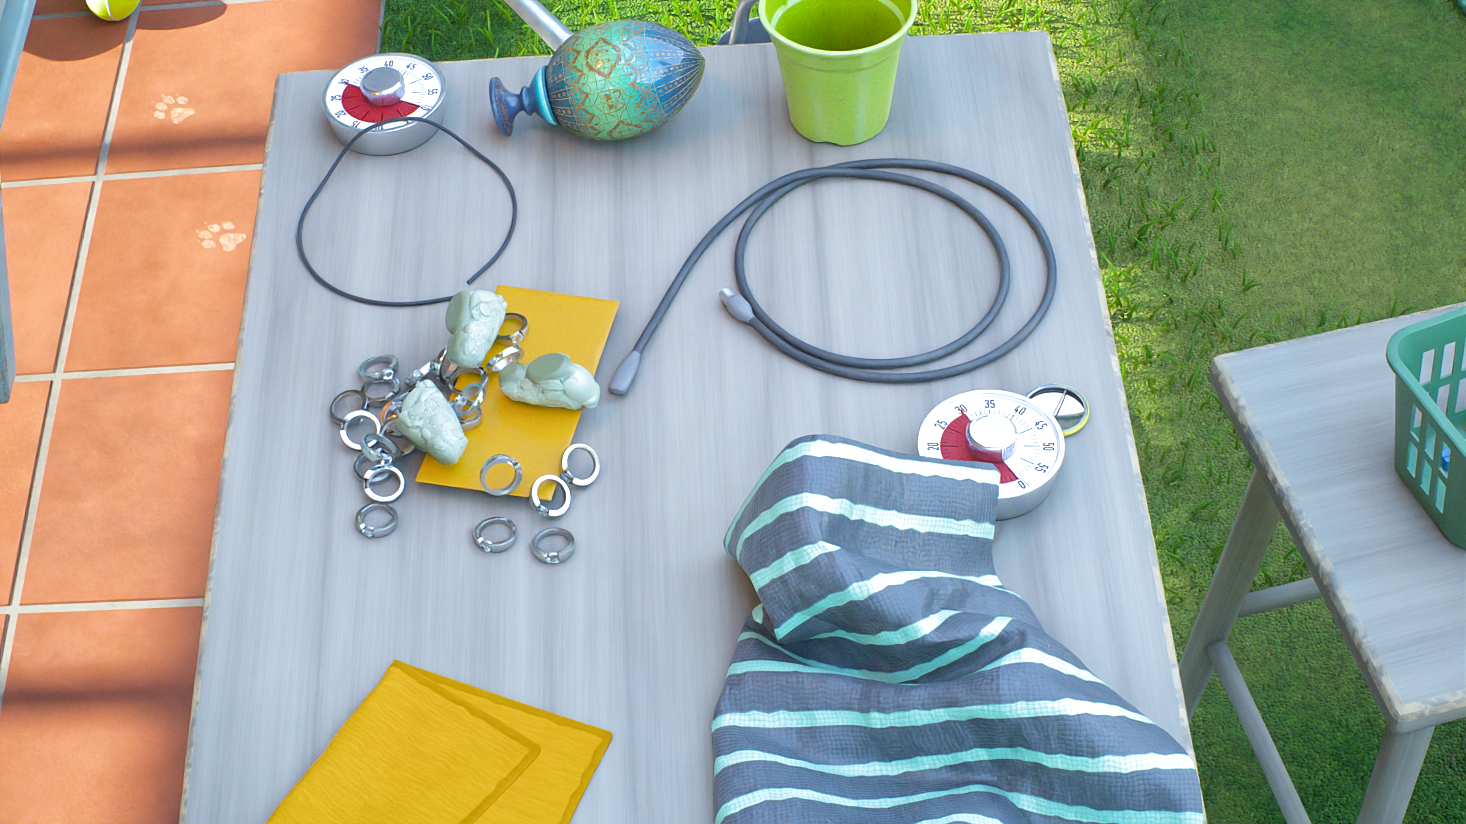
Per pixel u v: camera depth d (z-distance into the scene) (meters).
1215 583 1.942
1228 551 1.908
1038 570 1.291
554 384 1.347
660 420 1.374
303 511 1.338
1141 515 1.314
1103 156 2.623
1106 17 2.785
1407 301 2.460
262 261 1.474
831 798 1.175
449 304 1.393
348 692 1.254
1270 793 2.067
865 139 1.523
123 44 2.826
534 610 1.286
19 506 2.342
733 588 1.291
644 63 1.482
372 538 1.323
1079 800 1.168
